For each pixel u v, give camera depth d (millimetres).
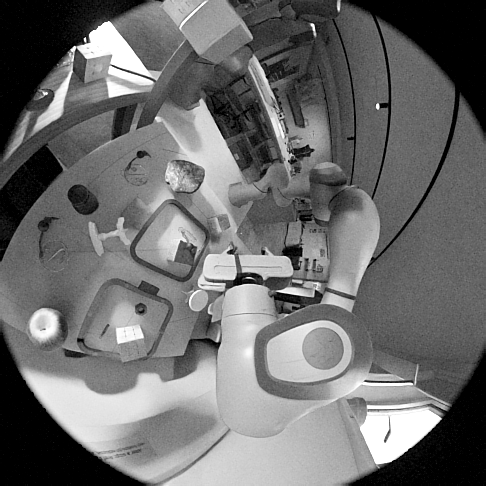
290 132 2626
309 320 75
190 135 396
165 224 249
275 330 84
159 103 122
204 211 360
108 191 127
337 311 75
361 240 136
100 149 90
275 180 507
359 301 1818
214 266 220
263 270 221
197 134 427
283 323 89
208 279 197
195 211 329
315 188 268
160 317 221
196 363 299
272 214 1864
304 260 4652
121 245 160
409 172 498
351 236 147
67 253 67
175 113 298
